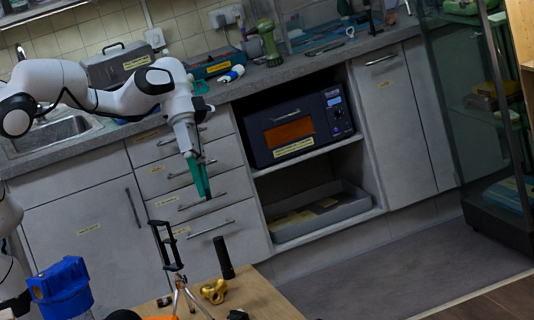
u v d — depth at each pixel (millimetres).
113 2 4849
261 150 4578
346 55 4513
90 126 4543
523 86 4027
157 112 4409
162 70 3098
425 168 4749
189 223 4530
